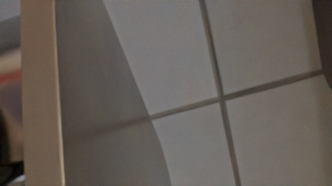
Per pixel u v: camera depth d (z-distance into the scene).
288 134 0.521
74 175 0.158
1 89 0.191
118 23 0.484
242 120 0.516
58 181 0.149
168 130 0.518
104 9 0.234
